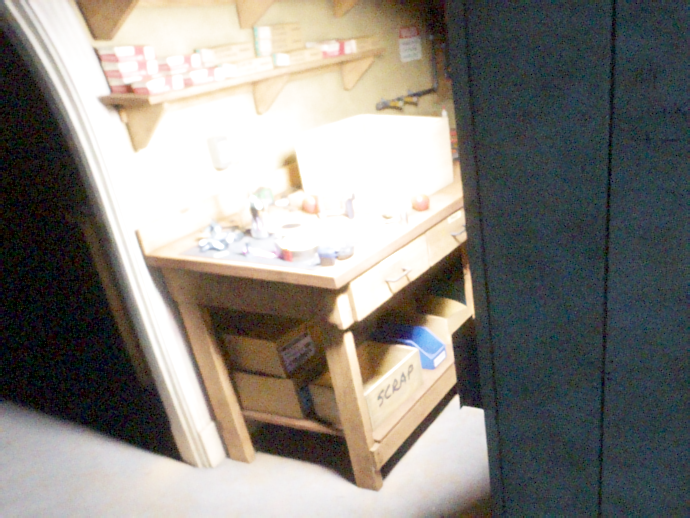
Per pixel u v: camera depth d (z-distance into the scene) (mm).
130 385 3030
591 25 543
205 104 2215
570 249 655
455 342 786
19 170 5052
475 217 666
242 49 2216
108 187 1920
